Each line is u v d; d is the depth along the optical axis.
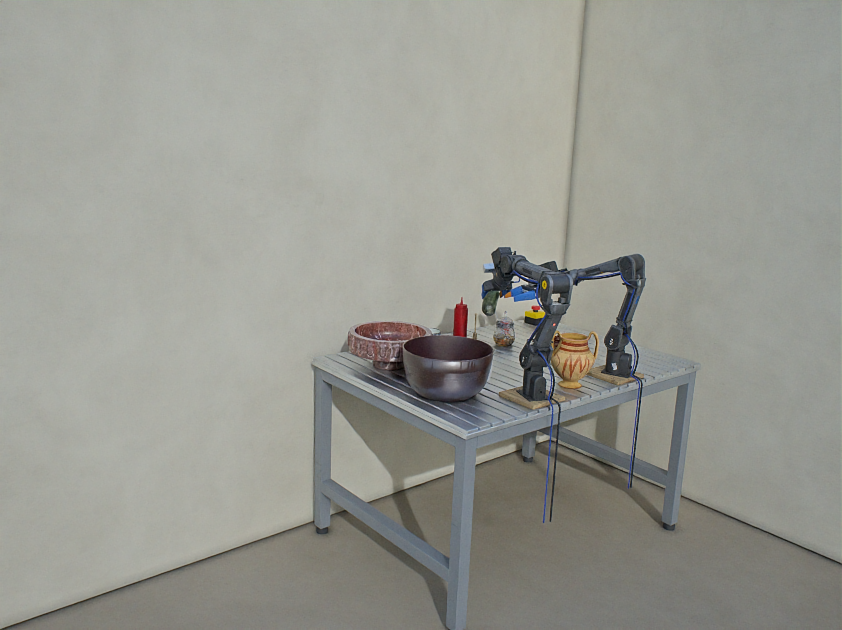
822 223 2.922
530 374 2.557
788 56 2.943
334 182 2.916
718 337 3.298
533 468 3.757
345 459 3.222
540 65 3.496
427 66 3.088
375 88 2.950
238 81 2.592
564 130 3.687
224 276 2.702
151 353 2.587
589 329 3.810
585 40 3.625
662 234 3.441
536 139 3.576
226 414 2.817
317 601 2.661
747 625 2.625
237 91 2.597
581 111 3.690
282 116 2.722
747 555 3.060
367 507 2.840
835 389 2.959
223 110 2.579
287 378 2.956
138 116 2.406
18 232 2.253
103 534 2.606
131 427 2.594
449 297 3.420
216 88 2.549
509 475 3.672
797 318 3.036
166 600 2.633
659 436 3.579
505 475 3.670
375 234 3.089
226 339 2.756
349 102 2.888
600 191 3.663
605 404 2.744
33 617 2.518
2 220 2.220
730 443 3.315
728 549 3.099
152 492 2.690
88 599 2.621
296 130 2.769
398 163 3.091
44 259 2.313
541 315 3.562
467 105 3.264
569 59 3.611
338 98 2.854
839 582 2.901
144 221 2.483
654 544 3.114
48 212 2.294
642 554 3.037
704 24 3.178
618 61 3.505
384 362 2.833
